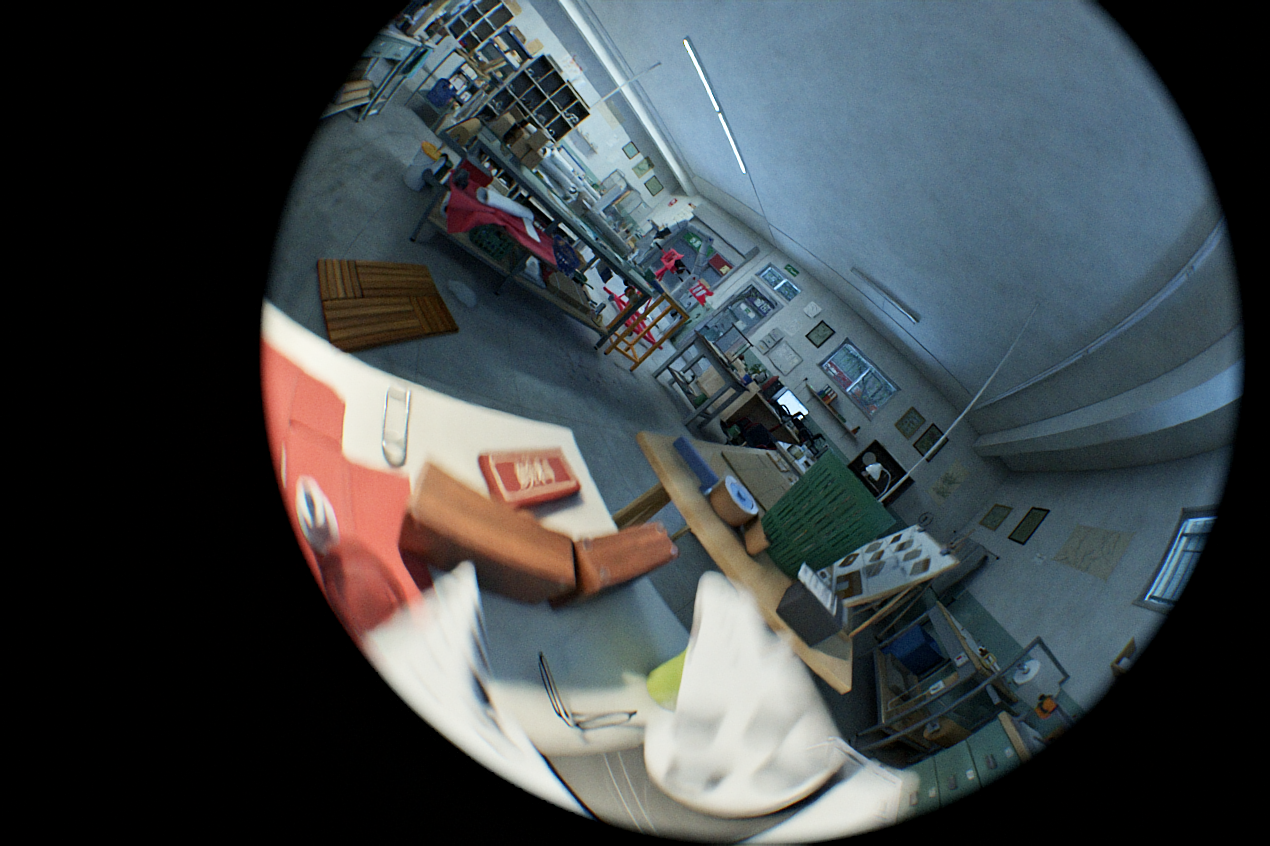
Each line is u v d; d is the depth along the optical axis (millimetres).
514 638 115
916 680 1183
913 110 1396
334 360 78
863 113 1764
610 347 2678
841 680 314
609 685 139
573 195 2046
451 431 217
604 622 211
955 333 2949
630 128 5746
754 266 6138
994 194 1380
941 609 1447
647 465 1929
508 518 149
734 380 3135
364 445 92
